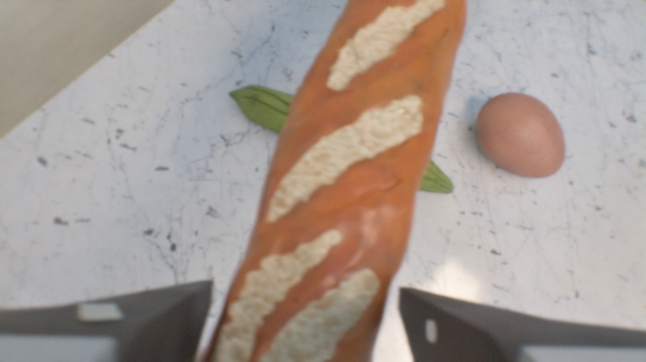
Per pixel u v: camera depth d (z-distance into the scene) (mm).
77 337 54
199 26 380
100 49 574
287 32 386
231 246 338
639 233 373
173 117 358
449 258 352
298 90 120
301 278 97
